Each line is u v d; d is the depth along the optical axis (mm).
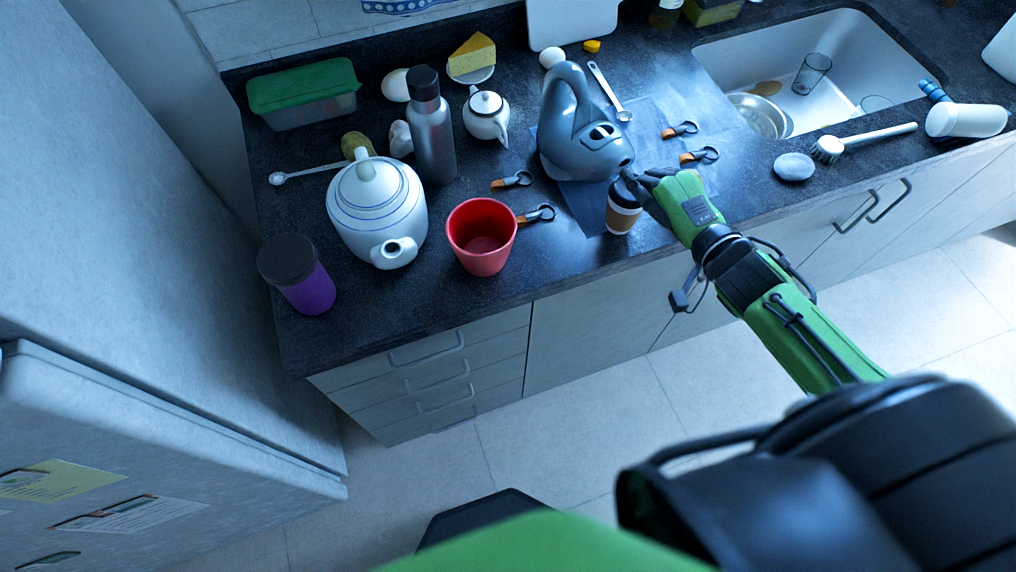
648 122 1006
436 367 1056
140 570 1273
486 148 979
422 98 763
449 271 854
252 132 1003
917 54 1106
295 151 980
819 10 1180
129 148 817
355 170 753
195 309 866
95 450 614
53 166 612
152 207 830
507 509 1274
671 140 980
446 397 1261
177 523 1021
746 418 1622
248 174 1206
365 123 1012
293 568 1438
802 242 1201
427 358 904
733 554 122
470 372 1161
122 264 691
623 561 114
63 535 839
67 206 614
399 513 1501
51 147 620
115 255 682
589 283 960
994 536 129
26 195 551
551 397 1658
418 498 1520
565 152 874
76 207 631
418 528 1482
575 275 849
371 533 1477
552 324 1080
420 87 745
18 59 612
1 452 540
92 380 580
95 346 583
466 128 969
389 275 851
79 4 805
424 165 886
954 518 134
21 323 492
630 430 1607
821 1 1179
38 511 714
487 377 1238
